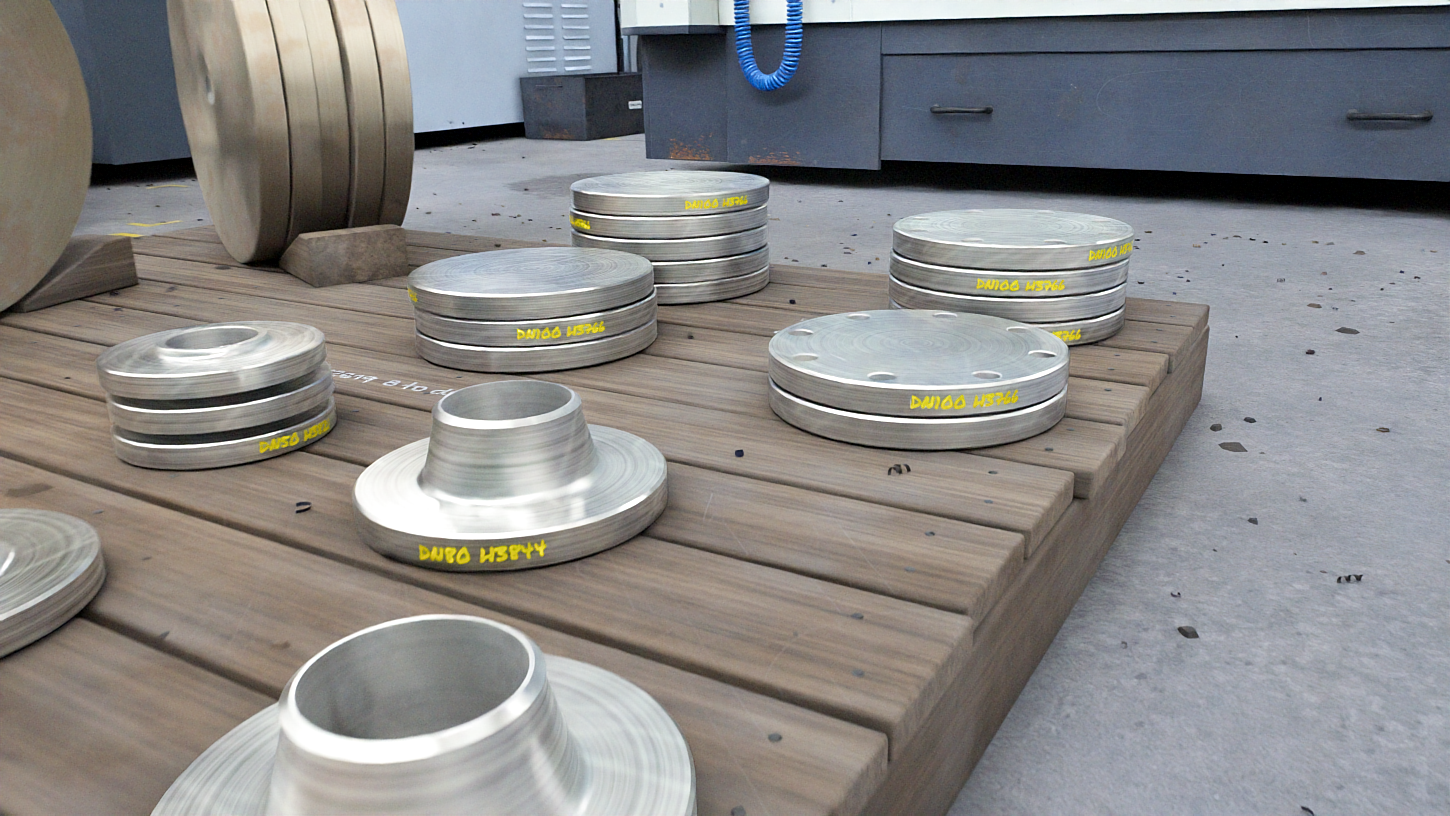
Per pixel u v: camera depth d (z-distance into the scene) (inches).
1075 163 102.23
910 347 33.45
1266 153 93.97
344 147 53.63
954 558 24.14
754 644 20.86
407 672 16.59
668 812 14.93
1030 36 100.71
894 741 18.62
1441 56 85.90
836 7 108.10
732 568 23.88
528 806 14.29
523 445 25.02
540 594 22.92
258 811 15.09
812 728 18.31
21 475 29.98
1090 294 39.77
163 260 60.37
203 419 29.52
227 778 15.81
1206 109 95.38
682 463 30.27
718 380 37.13
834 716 19.07
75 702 19.45
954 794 22.76
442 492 25.41
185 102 62.48
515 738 14.22
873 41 108.37
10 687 19.95
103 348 42.64
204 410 29.46
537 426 25.10
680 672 20.01
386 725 16.66
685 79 121.25
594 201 47.46
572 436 25.86
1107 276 39.93
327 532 26.05
